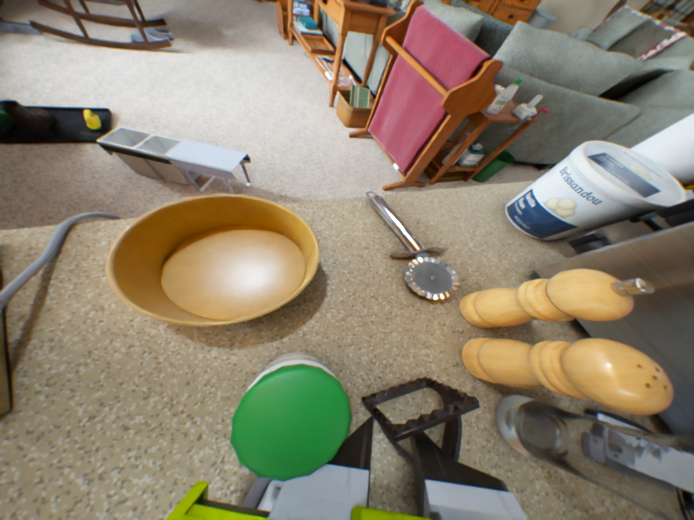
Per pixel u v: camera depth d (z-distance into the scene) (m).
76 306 0.197
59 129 1.341
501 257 0.324
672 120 1.830
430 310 0.261
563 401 0.239
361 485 0.106
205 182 1.362
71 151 1.288
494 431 0.212
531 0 3.631
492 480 0.112
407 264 0.286
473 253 0.317
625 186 0.247
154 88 1.693
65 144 1.303
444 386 0.190
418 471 0.126
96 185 1.215
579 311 0.161
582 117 1.578
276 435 0.096
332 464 0.118
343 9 1.424
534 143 1.789
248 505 0.151
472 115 1.312
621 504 0.203
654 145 0.310
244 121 1.707
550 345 0.172
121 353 0.187
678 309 0.201
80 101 1.487
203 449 0.169
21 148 1.237
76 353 0.182
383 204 0.305
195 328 0.206
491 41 1.578
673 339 0.209
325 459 0.095
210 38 2.219
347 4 1.378
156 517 0.149
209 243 0.241
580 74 1.408
